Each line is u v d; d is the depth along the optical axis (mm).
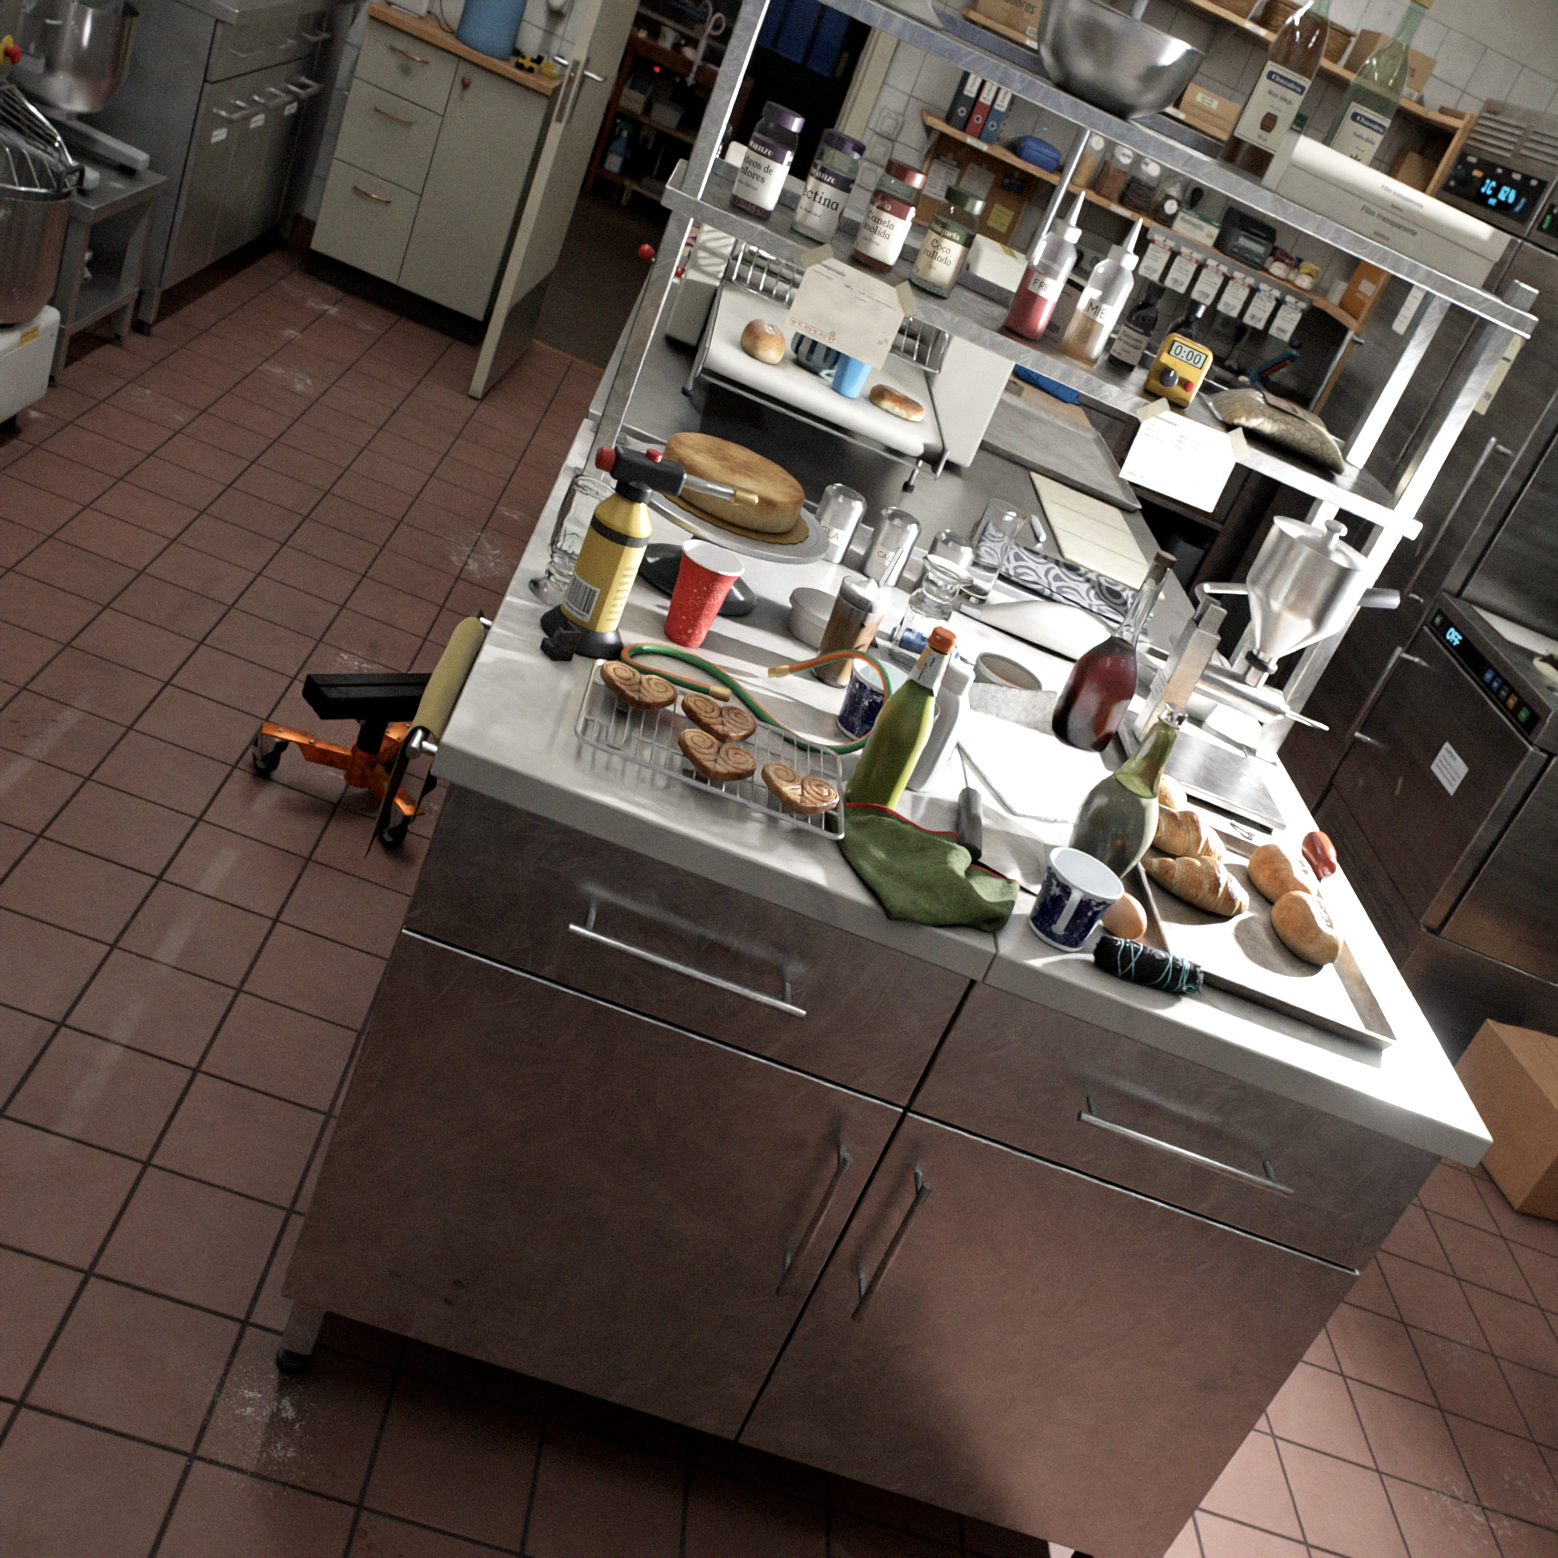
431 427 5016
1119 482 3811
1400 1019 1947
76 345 4440
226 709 3231
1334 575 2156
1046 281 2290
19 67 3929
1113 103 2200
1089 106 2141
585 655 1873
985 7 5433
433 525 4397
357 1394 2044
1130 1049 1762
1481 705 3981
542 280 5816
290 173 5549
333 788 3151
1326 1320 1921
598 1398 2189
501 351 5475
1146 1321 1925
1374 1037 1831
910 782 1927
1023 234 5968
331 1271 1905
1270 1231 1866
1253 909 2041
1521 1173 3642
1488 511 4270
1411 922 3978
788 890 1655
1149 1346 1941
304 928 2763
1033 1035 1756
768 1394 1980
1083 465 3831
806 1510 2173
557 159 5154
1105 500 3611
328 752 3081
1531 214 4576
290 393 4779
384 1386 2070
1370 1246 1873
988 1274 1897
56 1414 1864
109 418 4137
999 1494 2047
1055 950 1738
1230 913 1967
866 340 2271
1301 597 2175
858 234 2297
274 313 5310
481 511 4616
